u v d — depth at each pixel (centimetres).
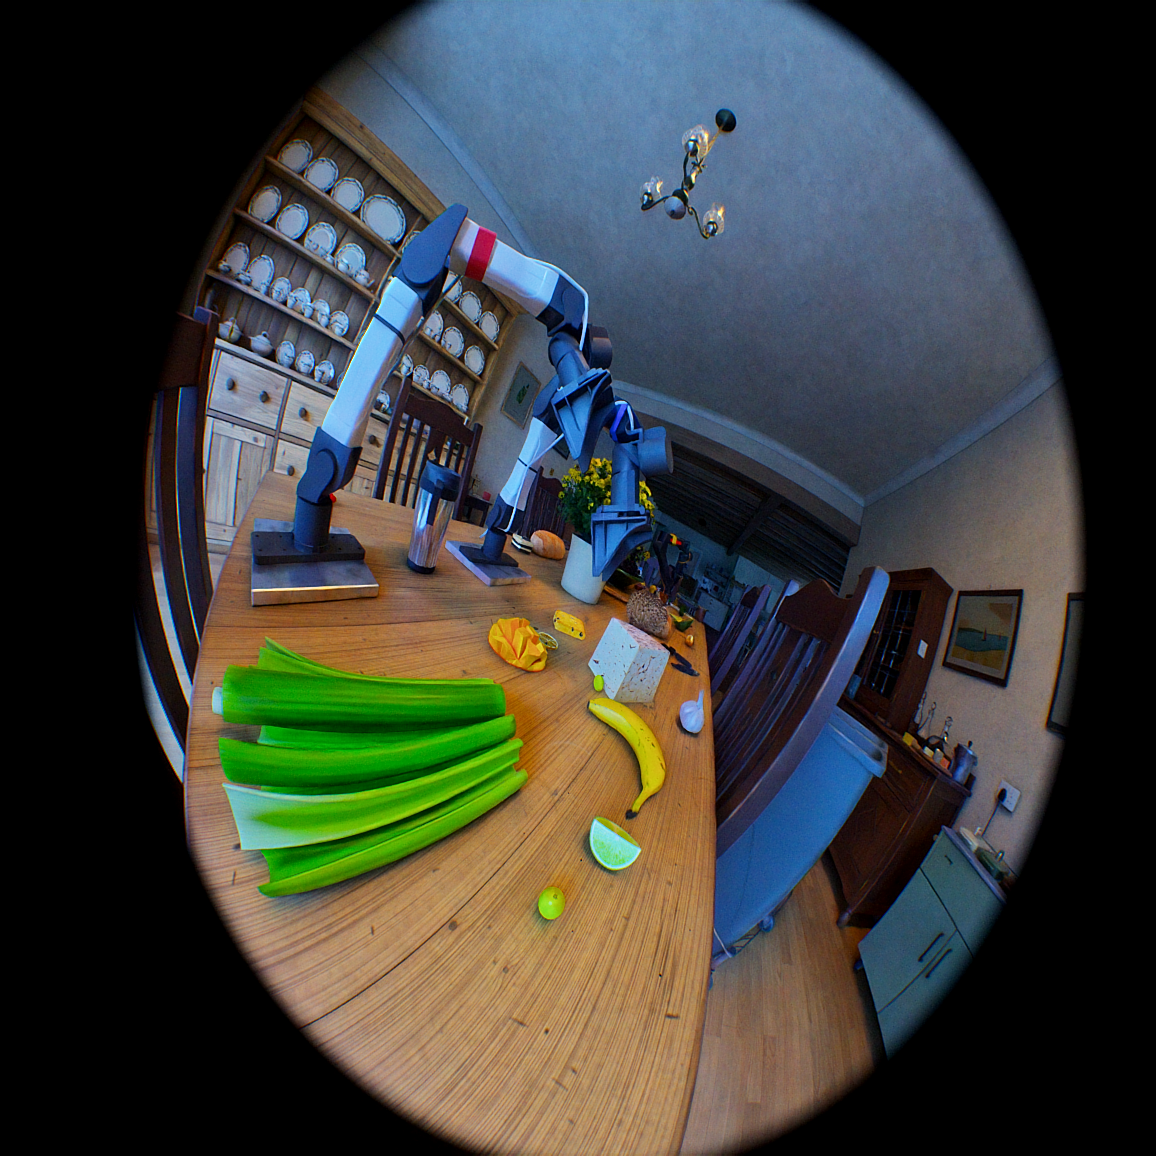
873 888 40.4
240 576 9.3
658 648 45.0
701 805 27.7
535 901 11.8
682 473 526.2
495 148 84.9
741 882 46.4
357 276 74.6
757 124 38.8
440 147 67.1
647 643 44.6
